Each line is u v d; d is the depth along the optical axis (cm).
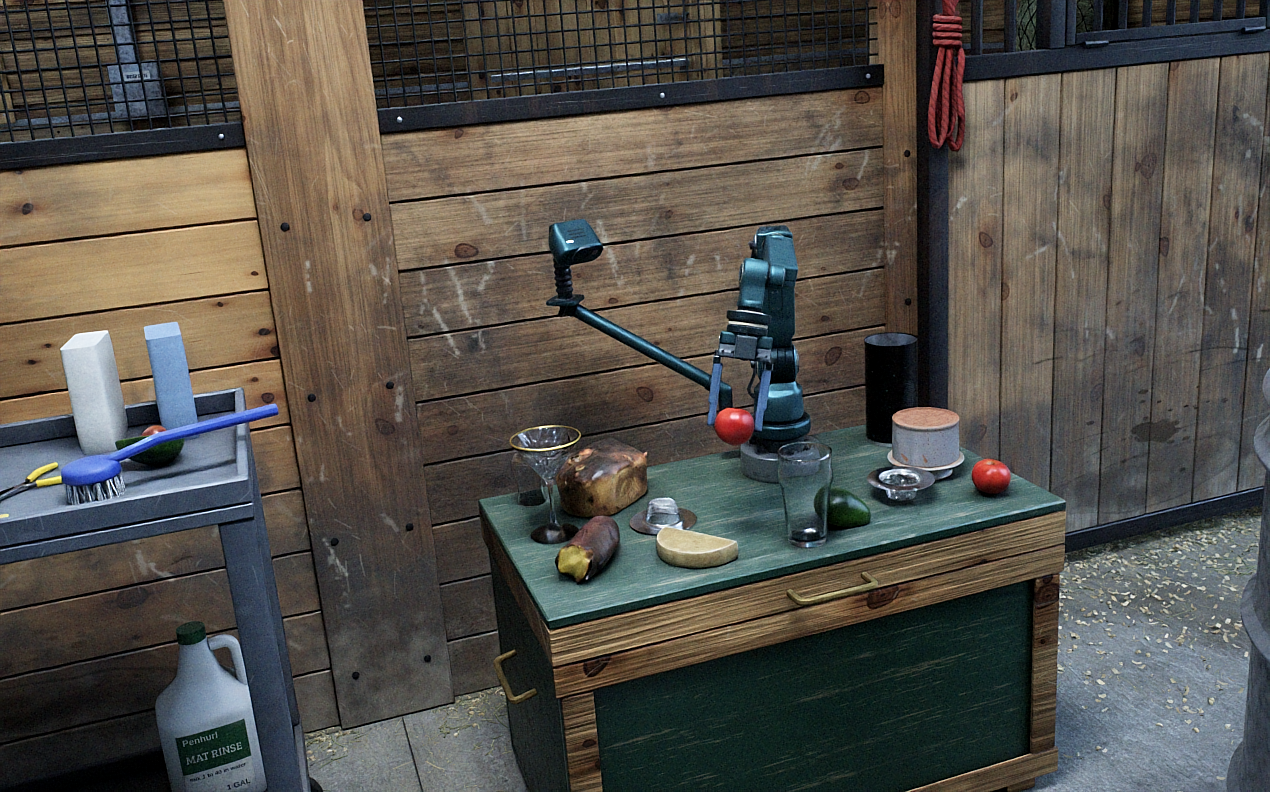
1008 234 257.7
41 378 206.5
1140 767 209.8
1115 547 294.6
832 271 254.7
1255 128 273.5
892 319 260.4
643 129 232.7
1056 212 260.6
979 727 198.1
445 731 236.7
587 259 210.5
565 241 206.3
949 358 260.4
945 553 185.7
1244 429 295.5
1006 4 245.5
